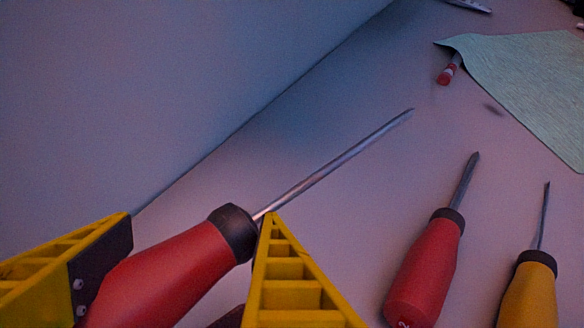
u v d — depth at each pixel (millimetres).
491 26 576
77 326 128
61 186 232
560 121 423
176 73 274
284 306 102
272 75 393
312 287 100
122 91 240
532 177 360
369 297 264
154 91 263
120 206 282
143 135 272
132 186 284
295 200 317
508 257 297
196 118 315
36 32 184
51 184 225
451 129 399
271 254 129
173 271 141
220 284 261
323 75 448
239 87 350
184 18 259
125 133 257
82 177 242
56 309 112
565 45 550
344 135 378
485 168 363
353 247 291
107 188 264
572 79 487
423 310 228
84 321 129
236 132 368
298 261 115
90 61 213
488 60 501
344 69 461
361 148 189
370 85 442
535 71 493
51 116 208
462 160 368
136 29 230
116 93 237
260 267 111
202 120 323
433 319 232
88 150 237
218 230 152
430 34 542
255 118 384
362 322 85
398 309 232
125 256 155
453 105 429
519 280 261
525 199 340
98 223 147
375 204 321
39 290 105
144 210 297
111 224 146
